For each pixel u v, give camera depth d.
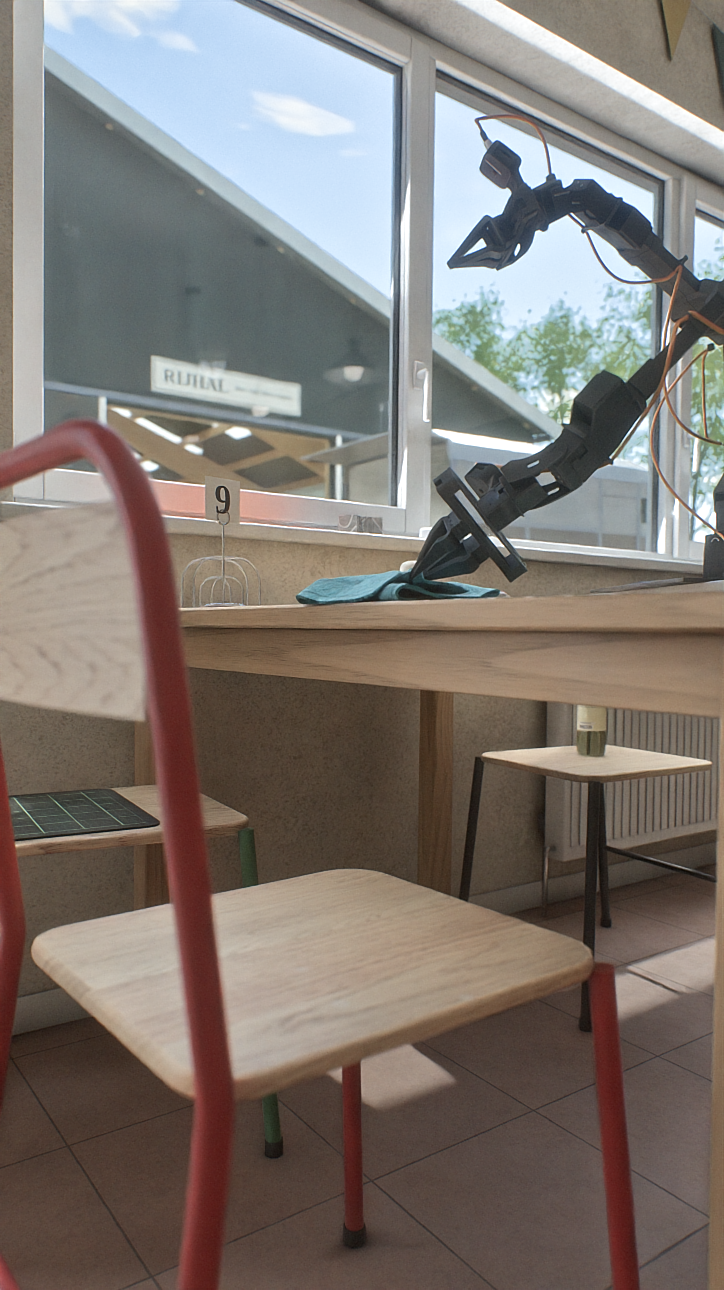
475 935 0.770
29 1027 1.571
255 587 1.815
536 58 2.369
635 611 0.690
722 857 0.649
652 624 0.678
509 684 0.852
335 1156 1.210
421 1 2.159
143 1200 1.113
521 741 2.275
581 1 2.327
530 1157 1.213
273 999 0.632
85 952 0.719
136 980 0.664
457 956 0.720
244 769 1.812
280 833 1.866
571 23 2.308
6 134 1.513
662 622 0.670
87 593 0.509
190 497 1.913
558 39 2.292
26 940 1.570
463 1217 1.087
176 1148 1.224
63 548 0.529
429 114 2.291
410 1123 1.293
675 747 2.482
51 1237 1.043
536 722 2.305
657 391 0.953
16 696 0.580
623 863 2.518
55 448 0.515
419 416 2.272
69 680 0.525
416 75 2.236
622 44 2.426
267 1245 1.034
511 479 0.989
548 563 2.314
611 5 2.396
